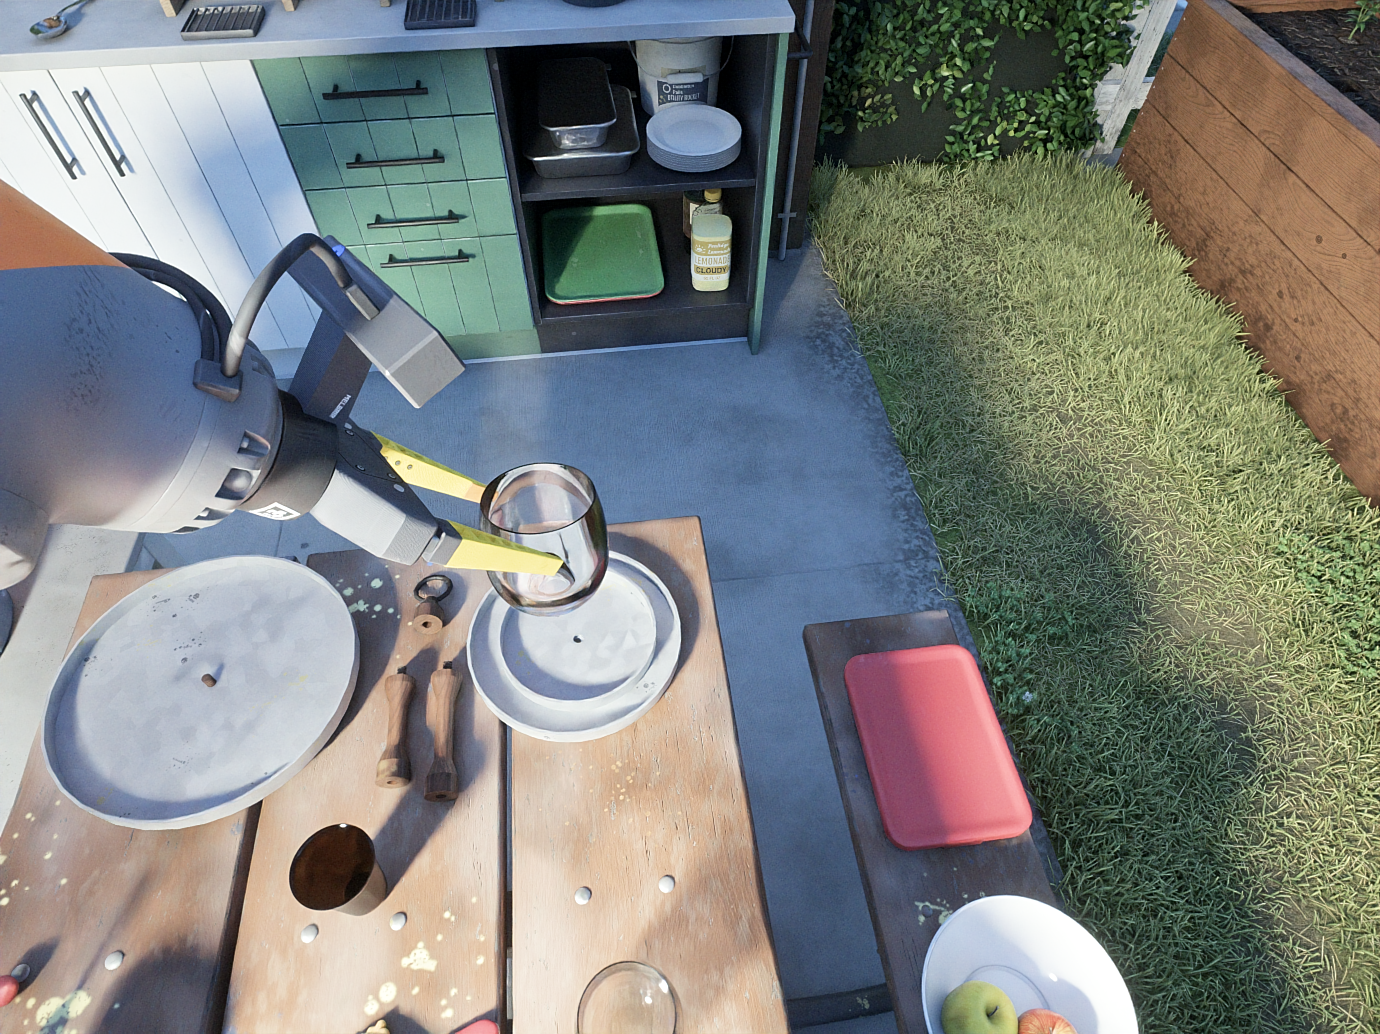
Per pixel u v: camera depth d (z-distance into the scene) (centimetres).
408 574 97.5
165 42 151.3
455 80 165.2
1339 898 148.9
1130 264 257.0
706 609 95.0
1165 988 138.8
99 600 95.0
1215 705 171.3
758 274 212.3
